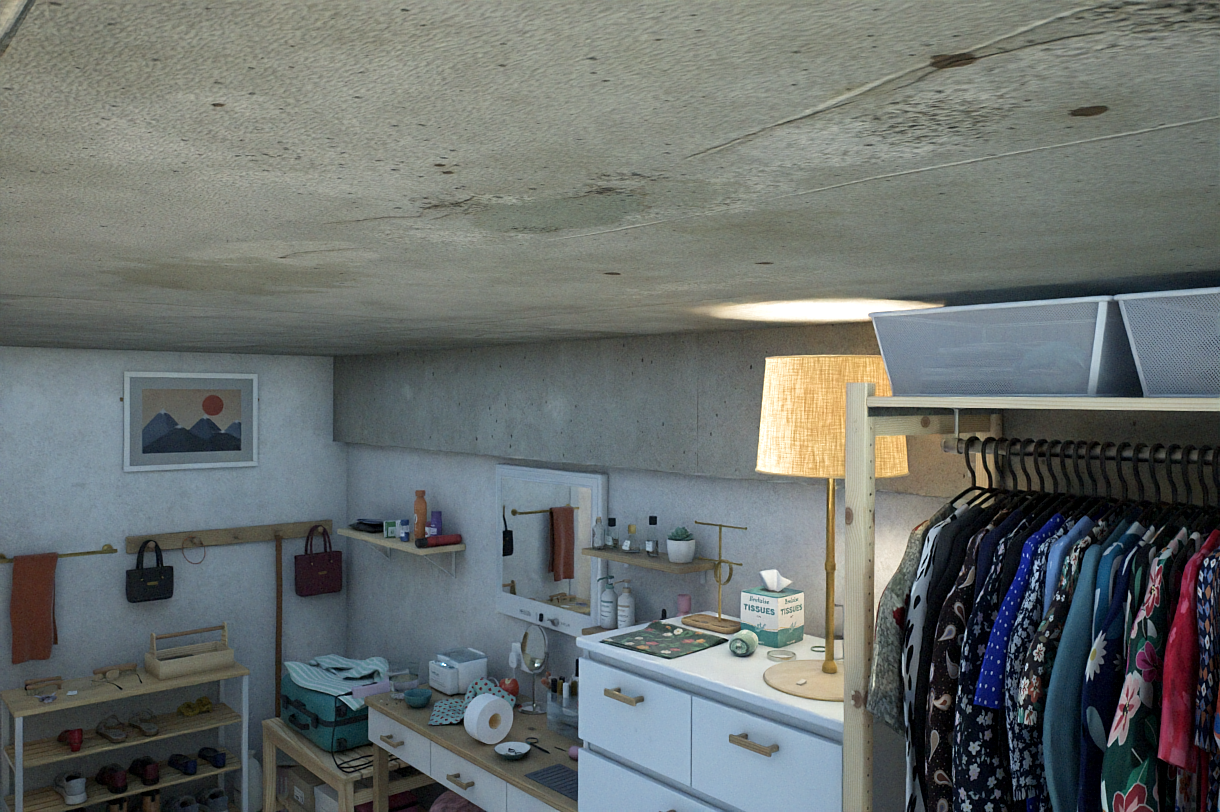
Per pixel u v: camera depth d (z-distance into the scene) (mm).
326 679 3844
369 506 4474
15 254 1254
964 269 1352
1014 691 1474
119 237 1113
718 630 2452
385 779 3440
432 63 523
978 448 1804
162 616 4120
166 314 2194
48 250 1217
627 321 2329
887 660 1623
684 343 2786
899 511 2323
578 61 519
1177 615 1346
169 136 674
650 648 2281
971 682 1512
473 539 3787
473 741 3001
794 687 1965
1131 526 1513
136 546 4031
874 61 516
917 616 1639
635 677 2240
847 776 1747
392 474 4301
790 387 1943
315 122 638
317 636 4573
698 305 1909
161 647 4119
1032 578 1518
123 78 550
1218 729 1290
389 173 783
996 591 1563
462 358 3715
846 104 592
